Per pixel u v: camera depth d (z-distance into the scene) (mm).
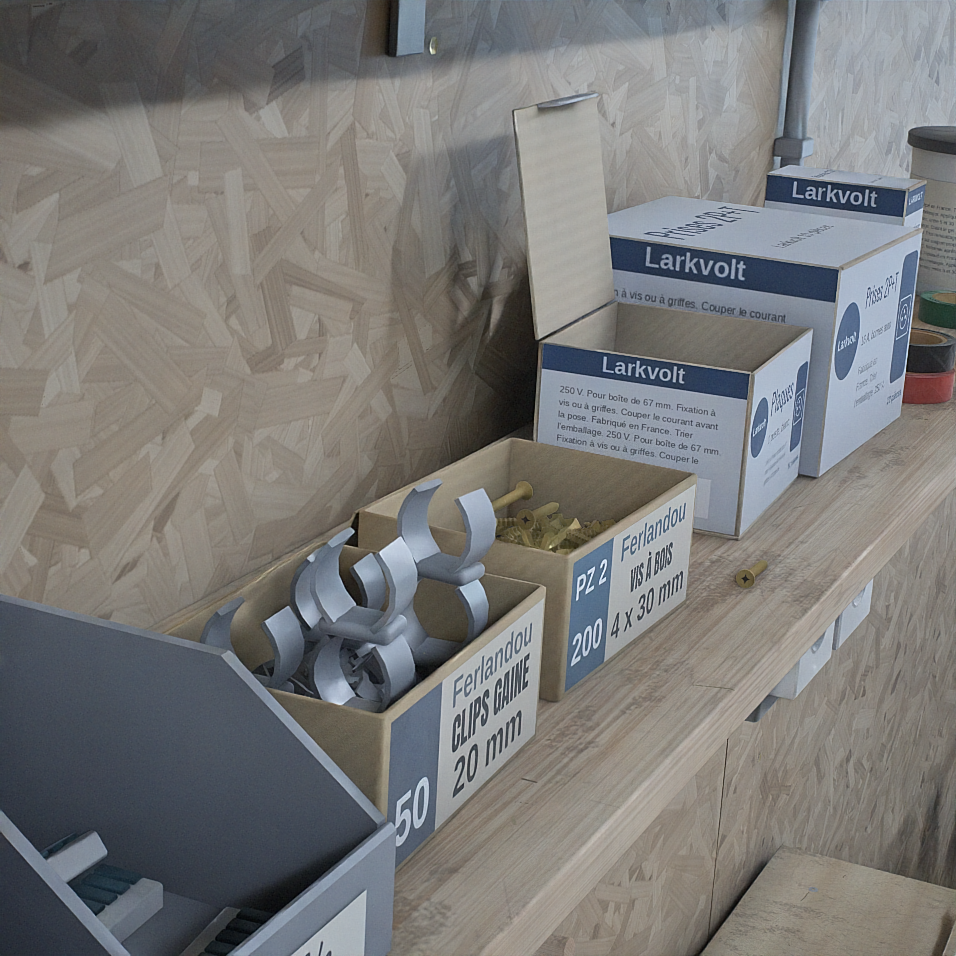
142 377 673
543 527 733
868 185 1141
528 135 830
